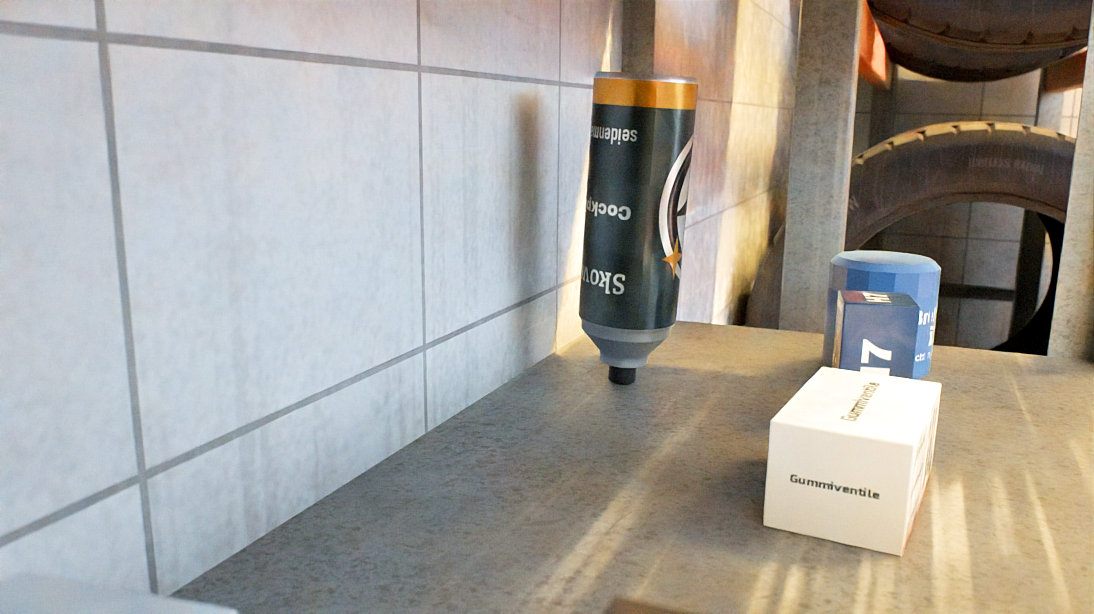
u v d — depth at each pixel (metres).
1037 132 1.166
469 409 0.549
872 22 1.122
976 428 0.525
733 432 0.515
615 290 0.561
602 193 0.553
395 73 0.443
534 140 0.612
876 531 0.371
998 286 2.191
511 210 0.588
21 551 0.272
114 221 0.294
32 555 0.276
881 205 1.247
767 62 1.502
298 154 0.379
